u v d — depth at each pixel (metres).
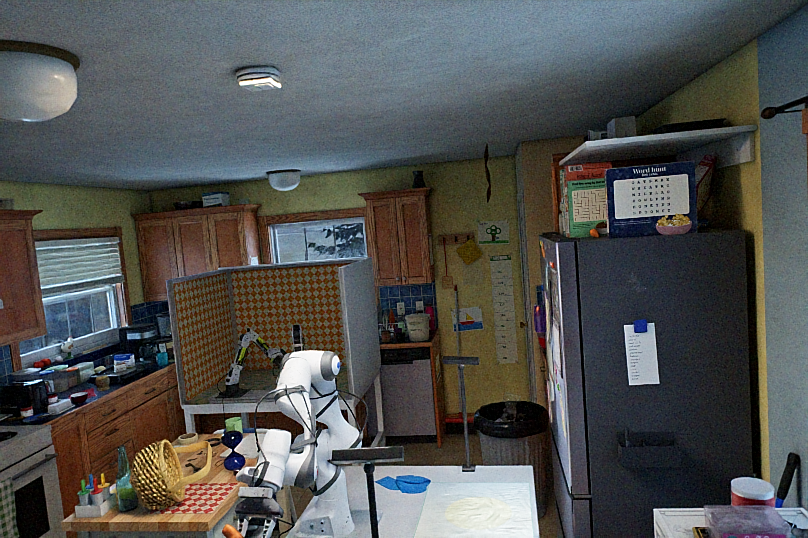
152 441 4.567
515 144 4.445
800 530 1.530
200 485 2.463
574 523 2.259
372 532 1.406
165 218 5.467
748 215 2.112
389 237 5.176
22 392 3.682
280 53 1.693
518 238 5.313
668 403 2.162
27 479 3.252
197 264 5.474
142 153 3.358
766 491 1.556
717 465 2.157
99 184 4.829
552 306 2.456
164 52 1.597
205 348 4.546
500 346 5.433
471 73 2.118
